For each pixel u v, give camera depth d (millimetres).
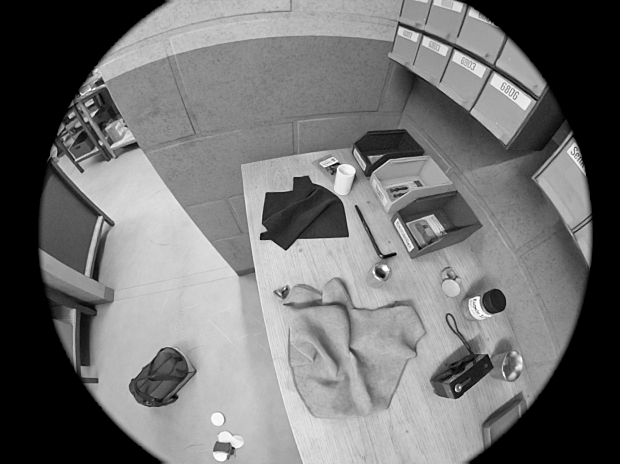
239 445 778
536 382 256
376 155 581
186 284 1234
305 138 565
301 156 567
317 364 309
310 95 456
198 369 983
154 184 1669
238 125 472
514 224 322
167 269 1274
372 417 268
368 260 414
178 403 864
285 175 525
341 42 357
